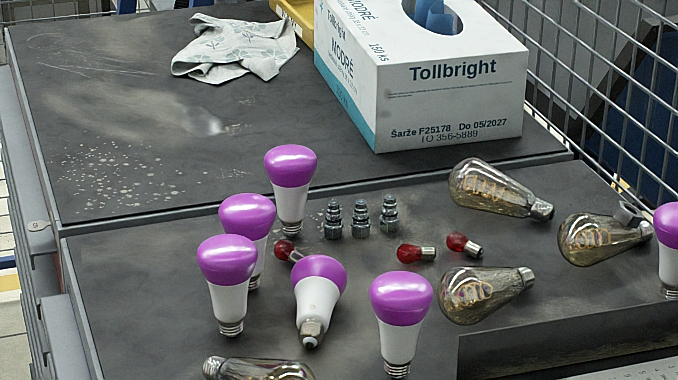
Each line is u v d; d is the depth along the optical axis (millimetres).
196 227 1496
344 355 1267
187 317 1326
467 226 1504
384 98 1639
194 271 1408
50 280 1632
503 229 1498
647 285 1390
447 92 1661
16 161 1771
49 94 1840
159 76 1904
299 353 1270
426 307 1173
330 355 1267
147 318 1323
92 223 1510
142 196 1564
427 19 1758
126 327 1308
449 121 1683
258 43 1971
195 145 1694
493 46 1675
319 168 1636
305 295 1295
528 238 1480
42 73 1911
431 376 1237
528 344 1222
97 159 1654
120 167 1634
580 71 3174
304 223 1507
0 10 4652
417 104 1657
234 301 1255
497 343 1210
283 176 1410
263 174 1620
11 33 2059
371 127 1674
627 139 2302
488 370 1223
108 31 2071
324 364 1254
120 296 1361
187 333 1299
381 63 1618
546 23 3074
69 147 1685
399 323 1174
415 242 1469
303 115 1783
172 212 1536
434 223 1510
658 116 2301
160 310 1337
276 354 1268
